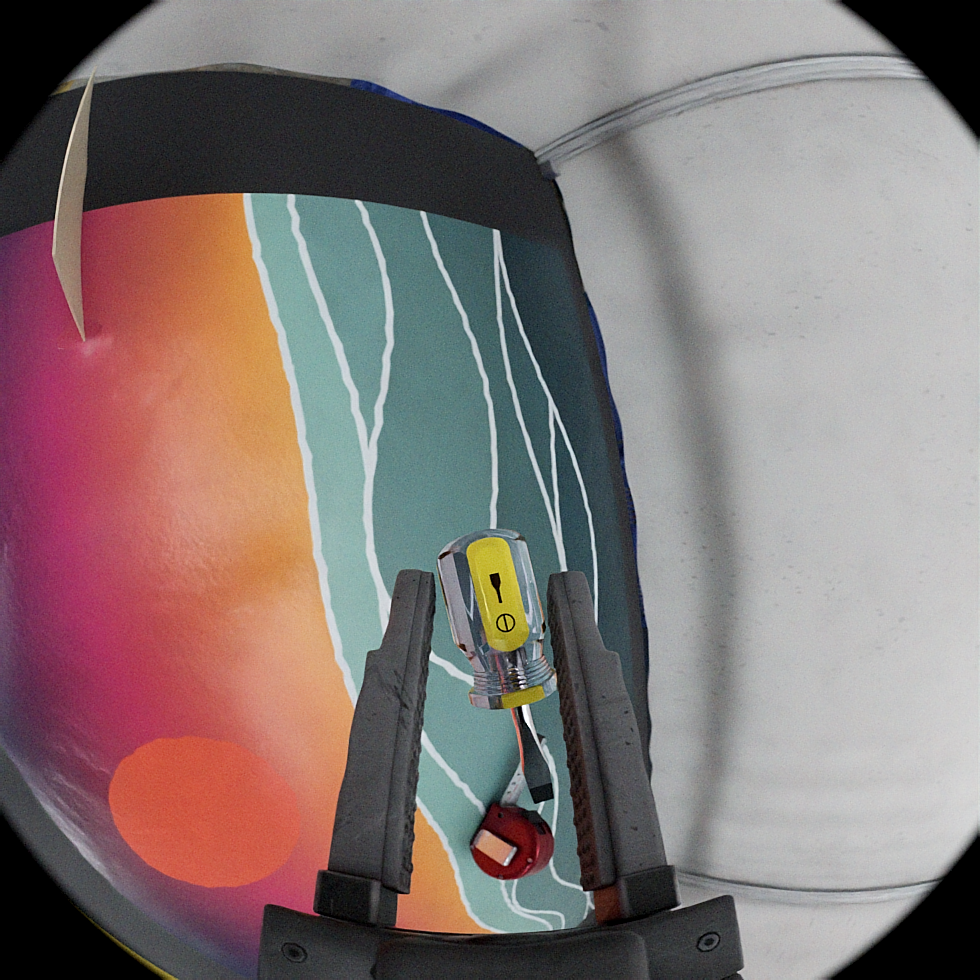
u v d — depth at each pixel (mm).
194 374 173
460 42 204
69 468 122
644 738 506
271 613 198
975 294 144
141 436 153
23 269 80
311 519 221
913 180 146
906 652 260
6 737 56
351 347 242
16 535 94
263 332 201
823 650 339
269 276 201
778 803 376
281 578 205
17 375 92
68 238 76
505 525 328
